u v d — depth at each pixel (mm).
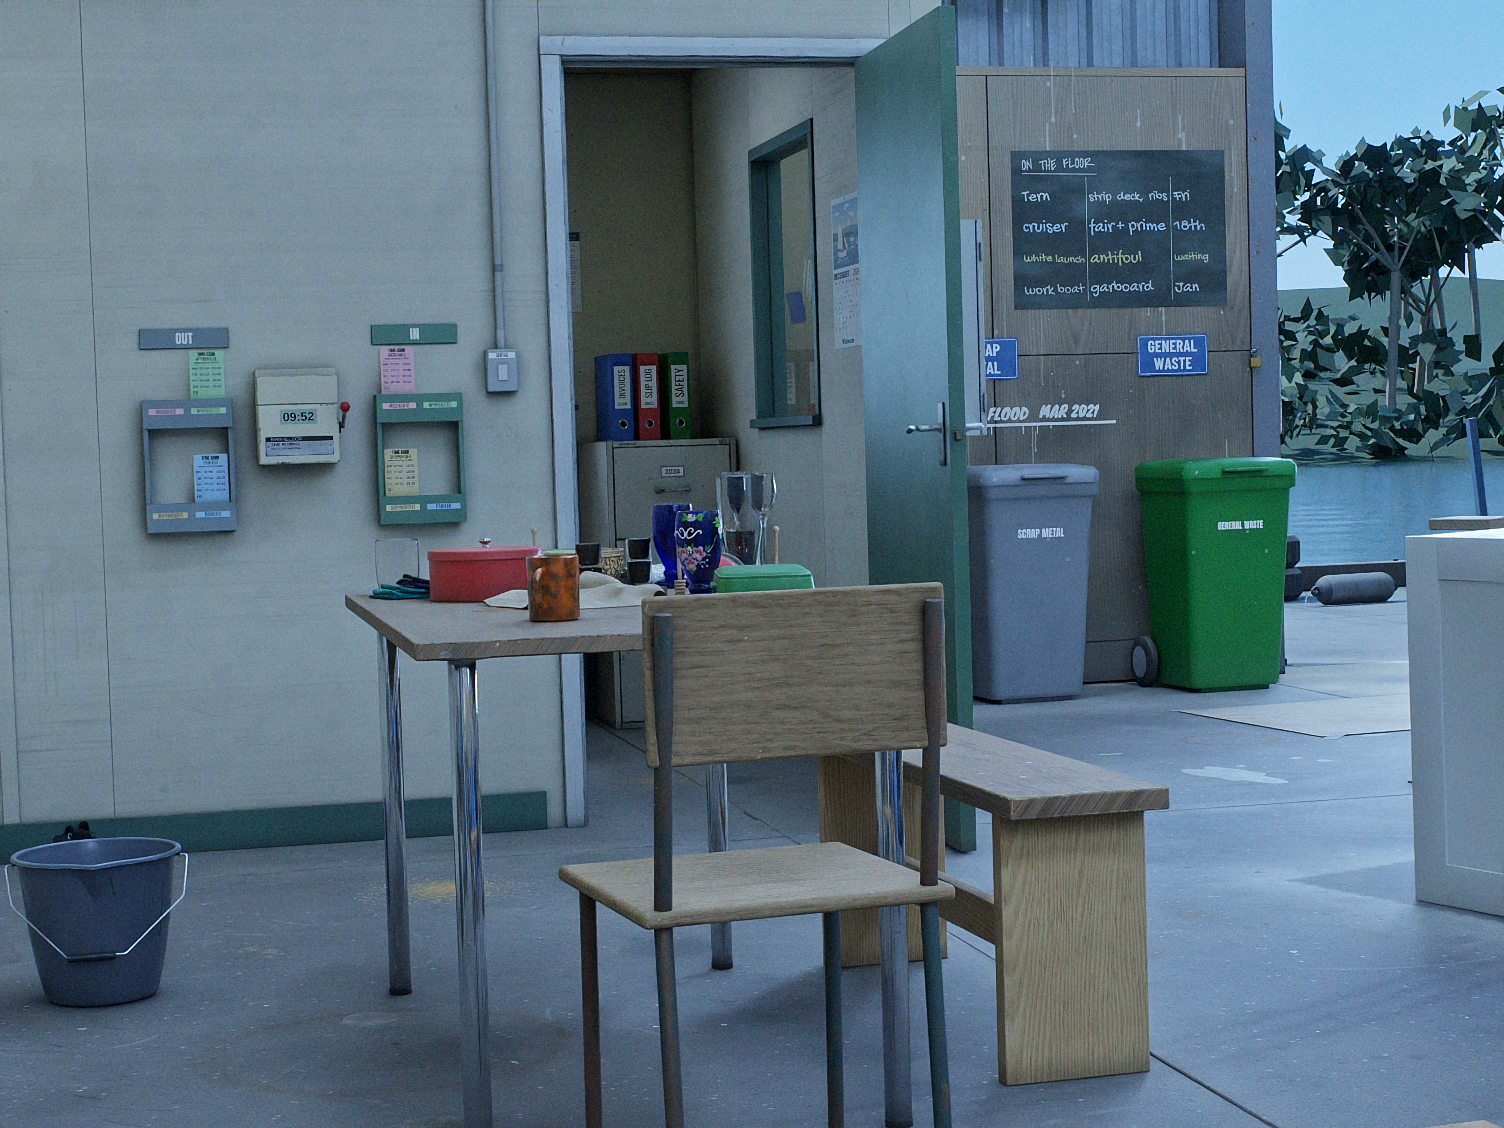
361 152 6353
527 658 6506
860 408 7303
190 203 6259
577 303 9319
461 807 3419
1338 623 12550
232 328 6296
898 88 6206
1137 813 3838
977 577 9235
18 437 6185
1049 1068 3815
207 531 6302
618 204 9343
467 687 3412
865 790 4689
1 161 6150
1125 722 8535
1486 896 5018
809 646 2936
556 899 5499
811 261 7745
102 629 6251
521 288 6463
